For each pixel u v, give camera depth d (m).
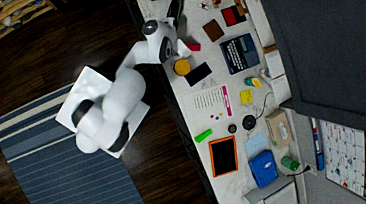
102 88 1.420
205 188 2.379
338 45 0.538
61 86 2.076
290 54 0.768
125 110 0.762
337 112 0.628
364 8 0.400
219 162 1.477
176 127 2.361
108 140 0.772
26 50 1.952
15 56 1.929
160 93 2.290
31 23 1.930
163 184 2.401
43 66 2.013
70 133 2.138
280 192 1.434
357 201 1.011
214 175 1.480
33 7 1.671
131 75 0.818
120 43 2.155
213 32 1.373
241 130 1.503
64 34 2.025
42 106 2.048
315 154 1.230
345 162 1.050
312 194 1.509
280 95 0.973
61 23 2.005
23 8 1.649
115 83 0.795
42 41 1.982
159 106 2.302
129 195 2.332
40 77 2.017
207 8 1.367
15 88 1.965
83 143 0.817
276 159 1.596
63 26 2.013
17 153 2.025
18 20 1.773
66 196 2.186
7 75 1.928
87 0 2.029
